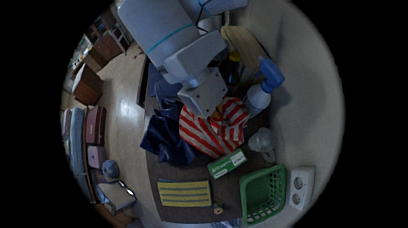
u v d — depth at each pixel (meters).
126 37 1.666
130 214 0.812
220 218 0.255
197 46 0.123
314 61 0.108
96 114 1.075
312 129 0.150
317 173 0.106
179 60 0.114
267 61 0.177
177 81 0.168
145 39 0.113
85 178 0.690
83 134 0.945
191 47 0.118
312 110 0.149
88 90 1.041
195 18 0.162
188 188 0.289
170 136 0.348
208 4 0.124
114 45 1.443
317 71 0.109
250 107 0.285
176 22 0.107
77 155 0.700
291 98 0.224
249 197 0.273
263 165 0.309
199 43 0.124
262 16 0.210
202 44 0.127
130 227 0.517
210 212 0.267
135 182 1.006
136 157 1.109
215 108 0.258
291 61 0.186
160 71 0.168
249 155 0.325
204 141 0.280
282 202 0.178
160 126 0.339
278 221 0.179
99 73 1.700
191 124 0.302
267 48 0.272
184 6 0.128
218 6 0.130
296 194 0.143
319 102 0.123
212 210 0.269
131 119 1.261
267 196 0.262
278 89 0.279
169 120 0.337
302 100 0.181
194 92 0.191
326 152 0.094
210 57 0.142
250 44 0.280
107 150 1.134
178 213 0.267
